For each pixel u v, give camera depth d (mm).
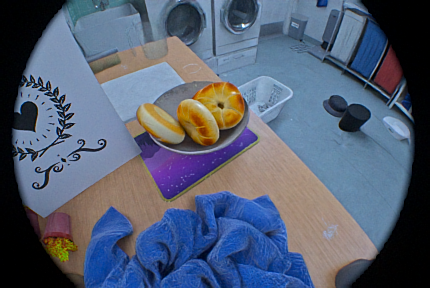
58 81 228
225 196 300
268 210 278
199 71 607
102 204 327
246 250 239
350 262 246
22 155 232
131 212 317
